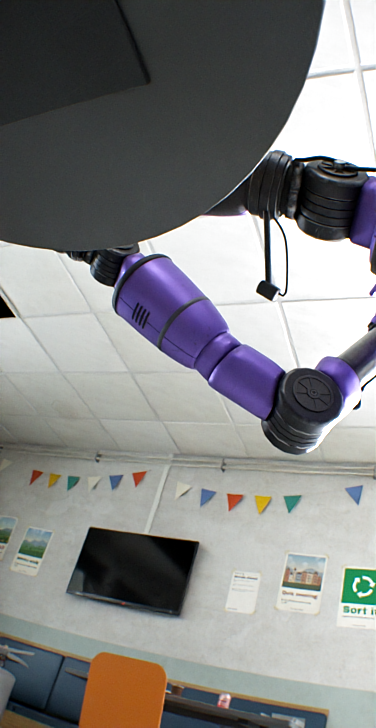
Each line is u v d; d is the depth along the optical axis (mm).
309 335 3167
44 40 471
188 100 500
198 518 4247
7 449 5323
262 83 469
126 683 2114
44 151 585
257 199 672
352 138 2171
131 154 564
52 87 511
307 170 647
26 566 4432
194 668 3488
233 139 522
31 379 4351
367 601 3424
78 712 3425
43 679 3665
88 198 625
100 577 4073
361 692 3064
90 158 580
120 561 4113
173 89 494
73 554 4377
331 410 899
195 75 478
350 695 3074
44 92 517
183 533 4202
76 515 4624
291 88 466
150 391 4043
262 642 3470
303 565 3734
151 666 2106
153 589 3879
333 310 2966
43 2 441
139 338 3587
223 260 2889
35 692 3605
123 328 3547
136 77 484
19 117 547
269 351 3366
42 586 4263
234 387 933
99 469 4875
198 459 4536
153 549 4097
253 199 674
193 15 433
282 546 3879
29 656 3826
